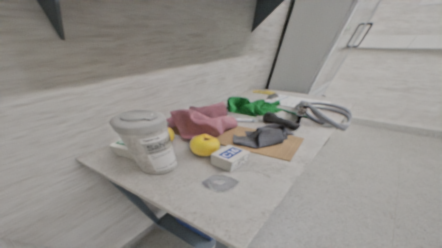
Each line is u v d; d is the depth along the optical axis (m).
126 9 0.378
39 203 0.497
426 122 2.077
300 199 1.405
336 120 0.659
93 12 0.344
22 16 0.285
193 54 0.578
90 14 0.342
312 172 1.666
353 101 0.826
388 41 1.725
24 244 0.525
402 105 2.071
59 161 0.468
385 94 2.074
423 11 1.521
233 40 0.676
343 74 2.132
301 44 0.884
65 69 0.364
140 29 0.421
